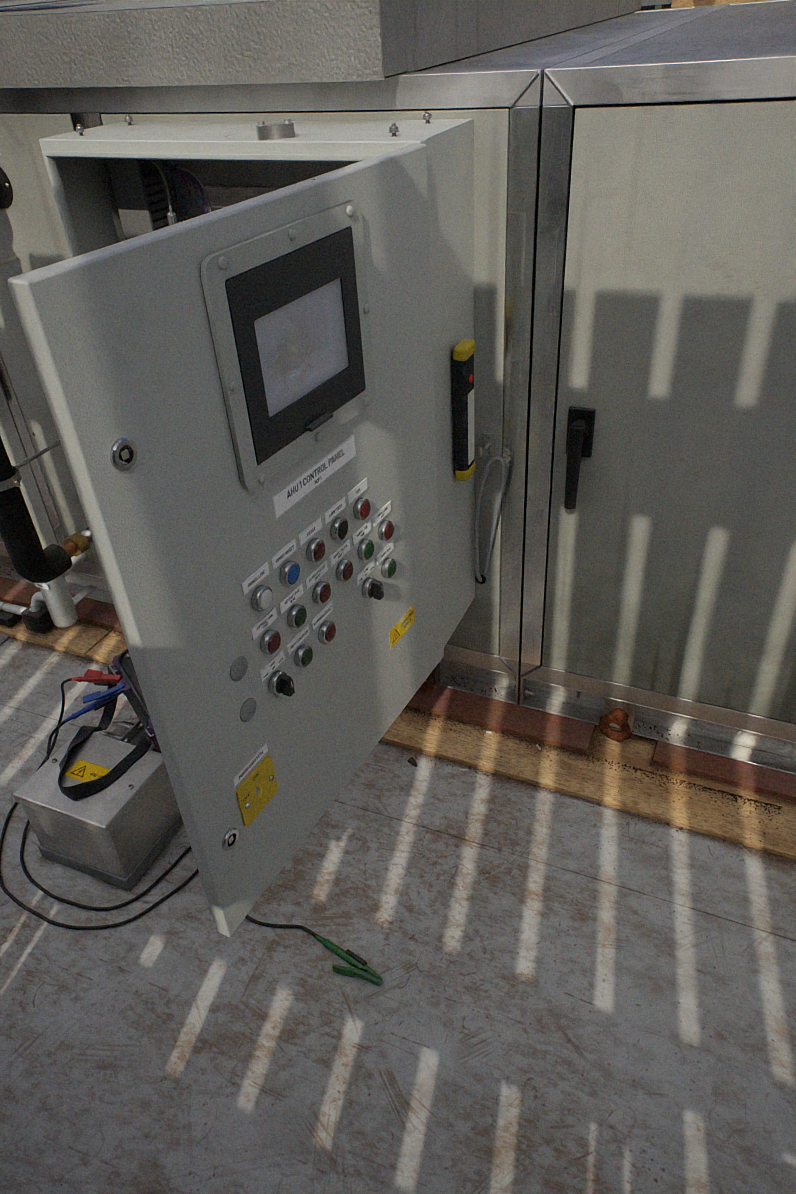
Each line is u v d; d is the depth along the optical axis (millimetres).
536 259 1206
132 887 1446
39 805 1395
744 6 2075
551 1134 1105
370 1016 1242
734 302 1131
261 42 1150
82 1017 1270
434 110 1155
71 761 1469
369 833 1511
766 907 1349
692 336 1176
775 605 1355
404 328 1055
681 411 1241
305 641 1028
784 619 1362
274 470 872
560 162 1124
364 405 1000
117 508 702
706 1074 1153
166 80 1235
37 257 1583
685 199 1087
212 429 783
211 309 734
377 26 1080
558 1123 1114
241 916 1055
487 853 1461
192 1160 1107
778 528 1281
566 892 1390
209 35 1174
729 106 1016
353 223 890
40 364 619
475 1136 1108
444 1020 1231
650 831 1479
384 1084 1165
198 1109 1155
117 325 657
